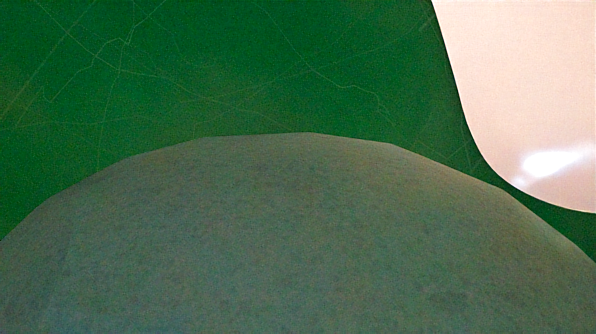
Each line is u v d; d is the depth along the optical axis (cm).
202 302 8.3
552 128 31.2
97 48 32.7
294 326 8.2
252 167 9.3
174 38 32.3
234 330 8.1
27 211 35.1
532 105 31.2
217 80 32.7
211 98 32.9
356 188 9.1
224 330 8.1
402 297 8.4
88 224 9.0
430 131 32.6
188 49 32.4
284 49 32.1
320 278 8.4
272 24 31.8
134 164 9.7
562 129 31.1
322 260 8.5
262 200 8.9
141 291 8.4
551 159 31.2
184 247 8.6
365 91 32.3
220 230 8.7
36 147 34.2
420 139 32.7
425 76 31.9
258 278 8.3
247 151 9.6
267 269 8.4
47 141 34.1
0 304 8.9
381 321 8.2
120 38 32.5
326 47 31.9
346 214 8.8
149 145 33.7
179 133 33.5
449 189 9.5
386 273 8.5
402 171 9.6
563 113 31.0
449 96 32.1
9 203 35.1
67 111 33.6
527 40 30.7
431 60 31.7
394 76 32.0
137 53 32.6
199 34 32.2
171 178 9.2
